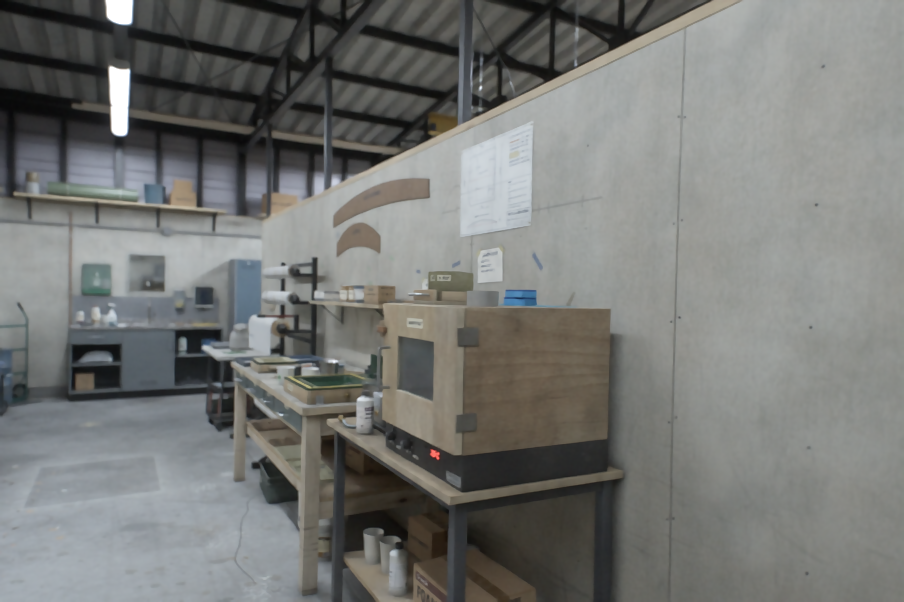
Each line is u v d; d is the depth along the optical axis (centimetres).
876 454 136.6
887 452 134.8
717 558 171.7
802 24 152.2
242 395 442.4
